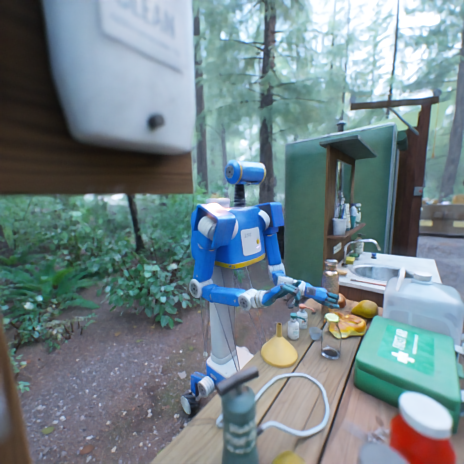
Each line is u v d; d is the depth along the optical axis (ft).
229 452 1.349
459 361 2.336
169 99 1.072
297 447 1.590
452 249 16.608
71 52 0.795
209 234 3.159
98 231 22.850
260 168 3.613
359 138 3.699
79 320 7.535
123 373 5.724
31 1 0.857
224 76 28.595
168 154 1.381
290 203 8.661
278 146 66.019
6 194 0.844
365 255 5.713
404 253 9.644
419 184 8.540
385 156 6.564
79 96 0.835
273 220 4.052
